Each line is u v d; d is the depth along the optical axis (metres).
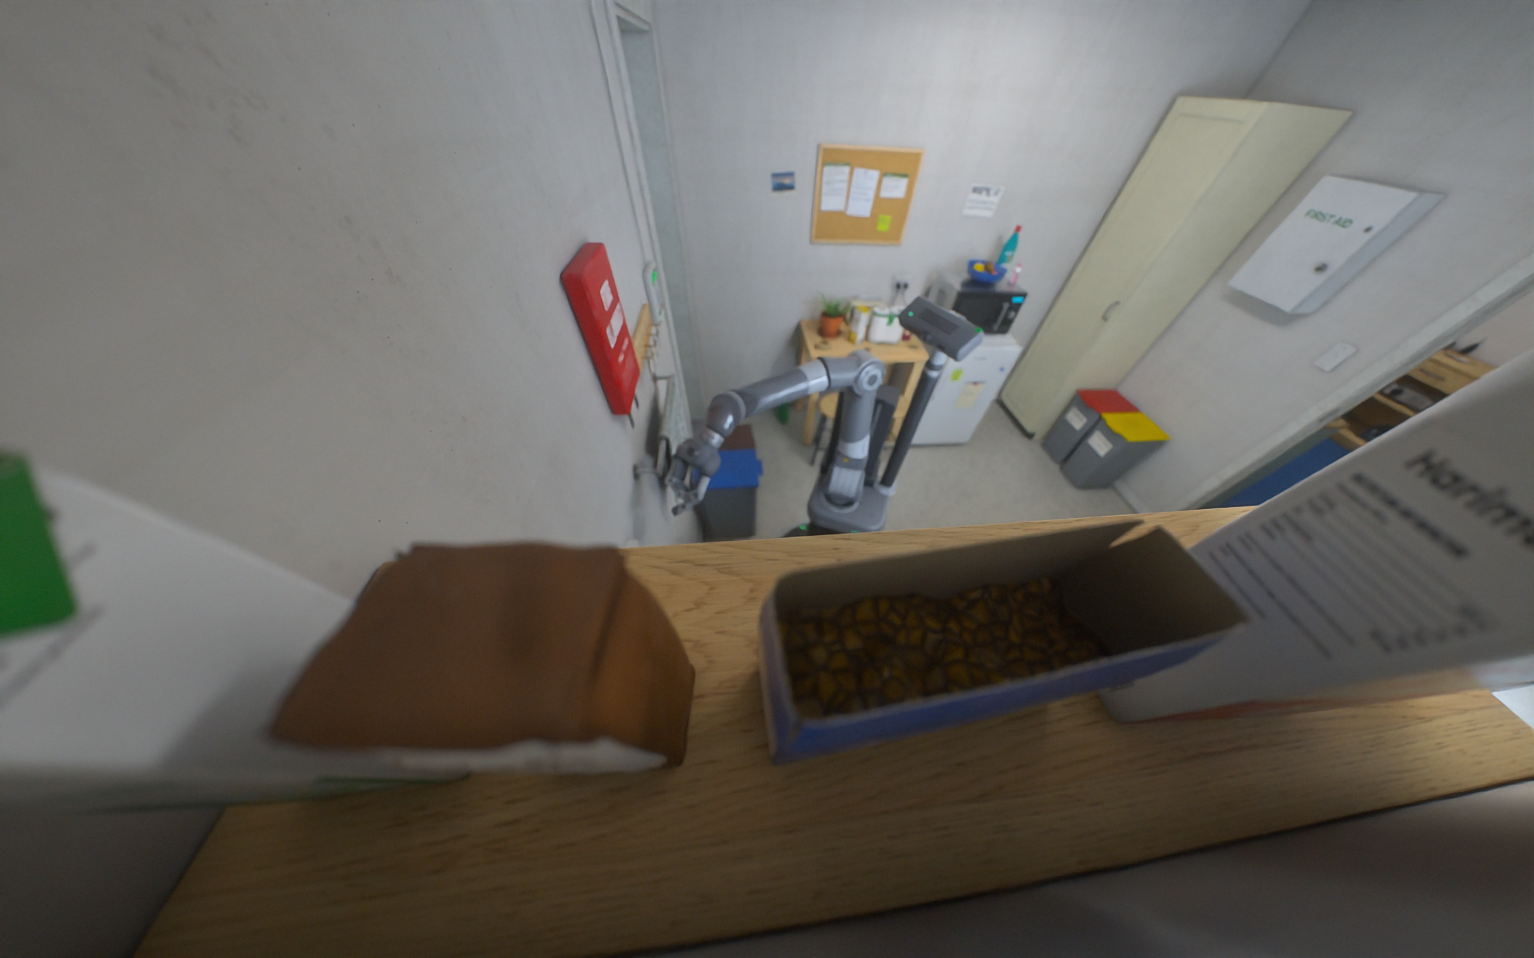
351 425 0.253
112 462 0.152
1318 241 1.548
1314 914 0.114
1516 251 1.192
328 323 0.241
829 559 0.285
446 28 0.354
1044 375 2.726
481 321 0.394
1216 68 1.739
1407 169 1.388
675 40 1.531
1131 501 2.561
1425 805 0.196
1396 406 2.846
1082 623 0.198
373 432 0.269
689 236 2.115
